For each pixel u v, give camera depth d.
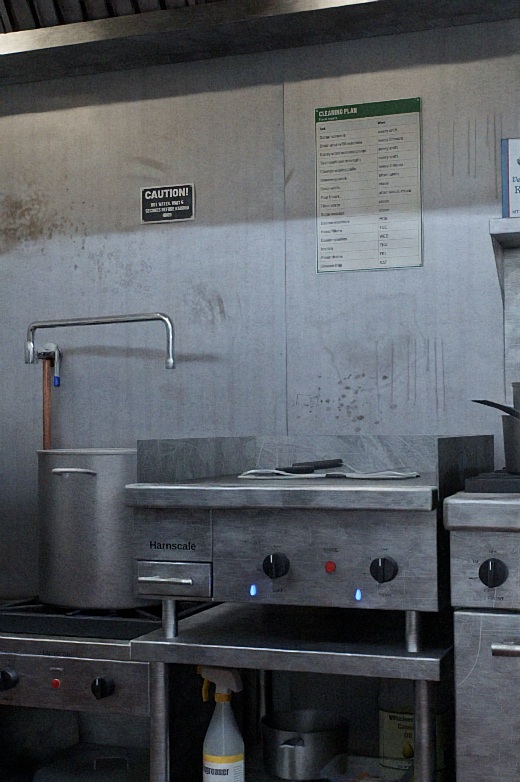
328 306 2.907
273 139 2.967
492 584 1.889
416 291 2.829
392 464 2.732
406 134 2.842
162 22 2.879
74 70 3.163
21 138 3.234
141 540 2.213
